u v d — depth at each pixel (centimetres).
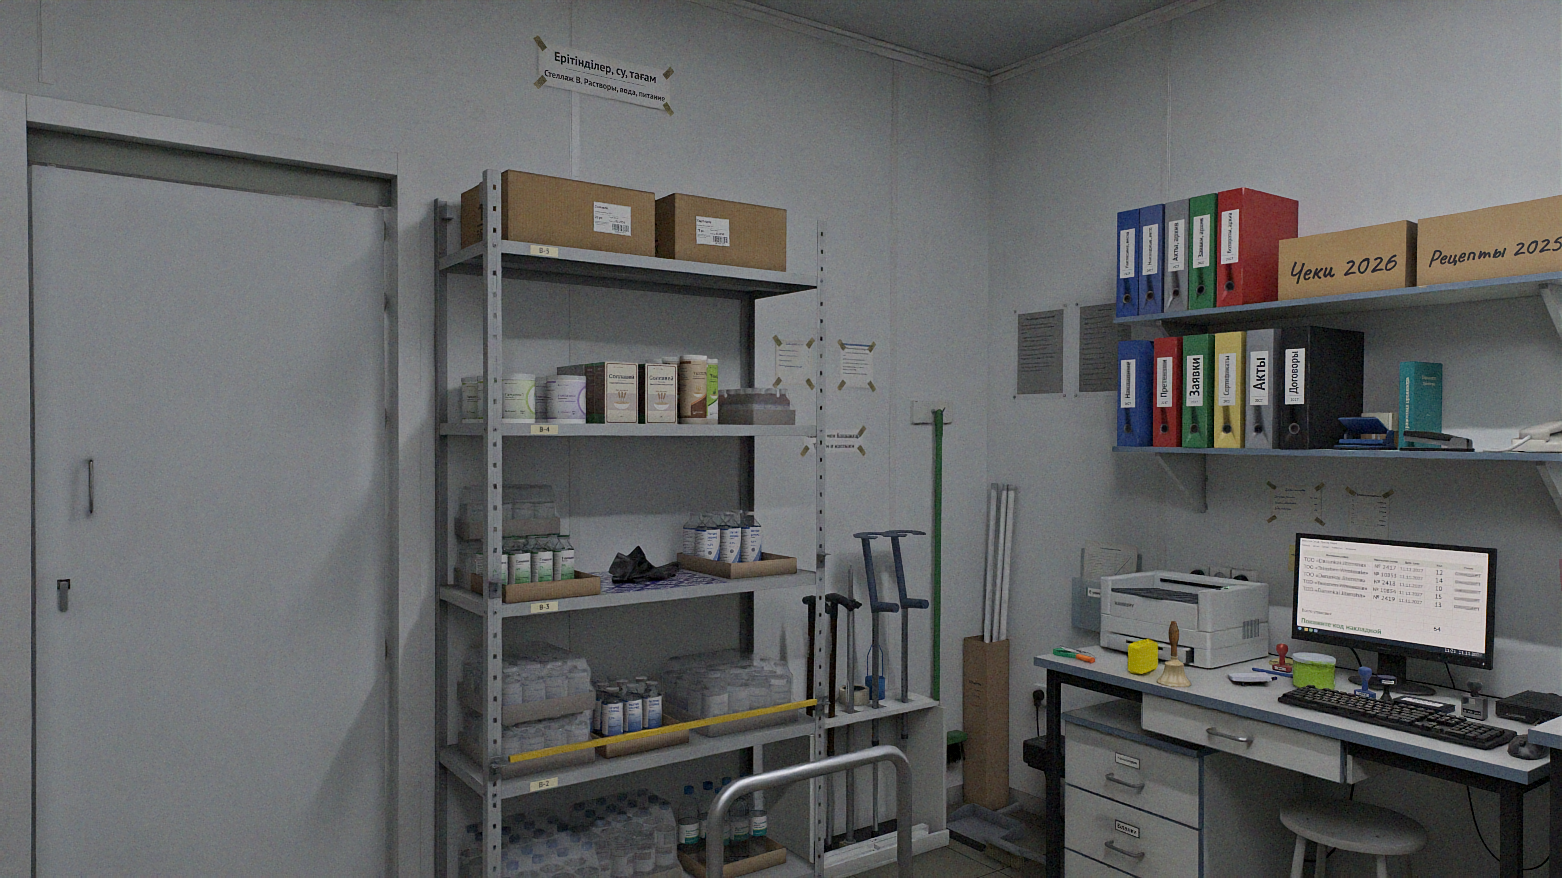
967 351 390.4
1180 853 265.0
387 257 276.4
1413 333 274.4
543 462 293.3
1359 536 285.6
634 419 271.3
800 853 321.8
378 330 272.7
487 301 242.0
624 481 308.1
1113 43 349.8
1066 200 365.9
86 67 230.6
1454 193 266.5
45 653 232.9
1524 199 254.2
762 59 334.5
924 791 357.9
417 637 272.6
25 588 224.7
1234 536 315.3
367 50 264.5
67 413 234.4
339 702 268.6
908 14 338.4
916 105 373.5
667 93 314.0
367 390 271.4
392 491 274.1
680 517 319.4
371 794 273.6
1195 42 325.2
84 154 234.5
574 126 296.8
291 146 253.4
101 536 238.5
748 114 331.7
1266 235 288.9
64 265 233.8
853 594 359.9
